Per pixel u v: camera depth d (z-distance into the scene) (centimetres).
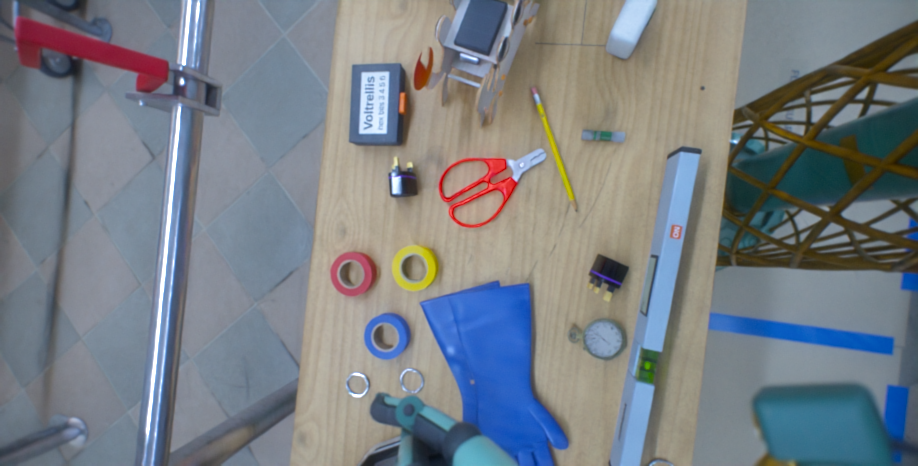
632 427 50.1
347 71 62.7
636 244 55.4
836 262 47.3
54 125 165.6
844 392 11.1
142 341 158.2
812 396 11.4
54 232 165.4
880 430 10.6
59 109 165.2
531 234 57.8
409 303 60.8
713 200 53.7
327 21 145.6
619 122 55.8
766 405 12.0
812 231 46.6
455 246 59.7
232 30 152.1
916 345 114.7
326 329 63.1
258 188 149.9
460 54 54.8
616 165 55.9
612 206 55.9
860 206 116.8
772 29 120.8
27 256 167.6
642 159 55.3
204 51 47.3
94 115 162.4
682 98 54.5
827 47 118.4
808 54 119.2
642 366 51.8
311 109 146.4
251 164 150.5
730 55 53.5
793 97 47.6
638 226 55.3
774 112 49.8
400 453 19.7
